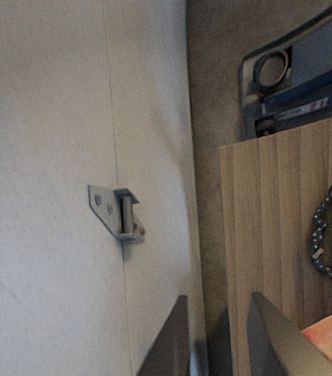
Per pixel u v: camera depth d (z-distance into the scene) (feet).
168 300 2.201
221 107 3.377
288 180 1.181
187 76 3.315
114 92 1.603
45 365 0.976
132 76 1.851
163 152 2.330
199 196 3.463
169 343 0.181
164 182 2.302
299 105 2.939
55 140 1.107
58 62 1.169
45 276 1.006
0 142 0.872
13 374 0.854
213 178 3.414
